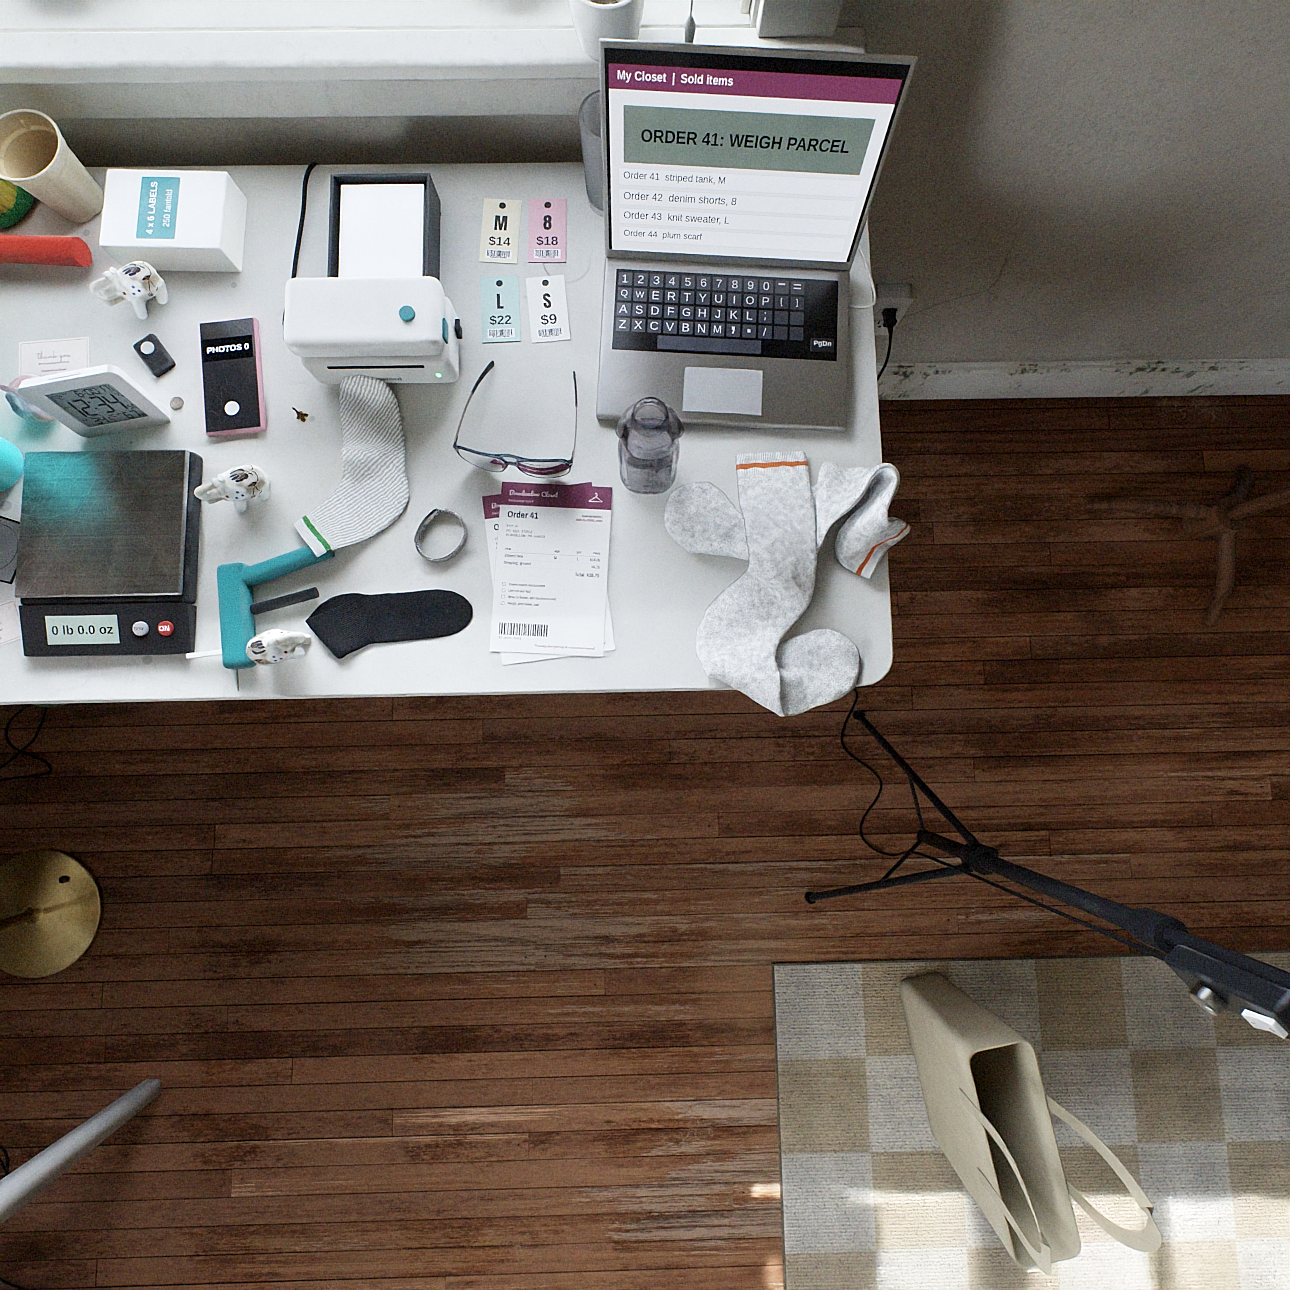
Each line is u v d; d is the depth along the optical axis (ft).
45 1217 4.633
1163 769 5.045
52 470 2.584
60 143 2.546
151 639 2.575
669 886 4.913
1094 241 3.651
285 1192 4.667
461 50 2.447
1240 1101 4.786
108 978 4.801
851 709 5.048
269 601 2.594
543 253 2.817
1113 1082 4.789
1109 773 5.037
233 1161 4.684
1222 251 3.752
